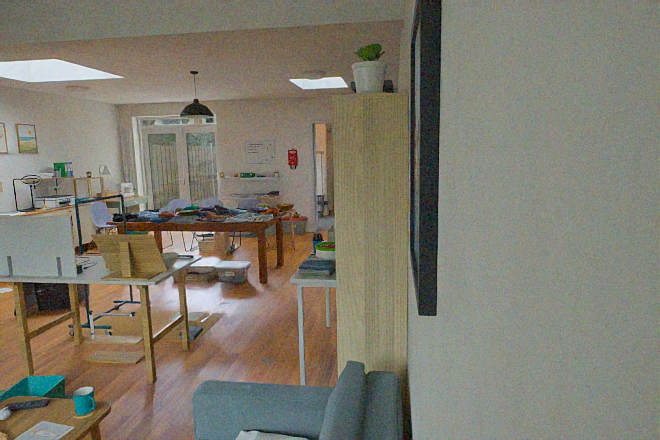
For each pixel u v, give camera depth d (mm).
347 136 1753
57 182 7271
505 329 221
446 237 471
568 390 141
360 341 1878
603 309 118
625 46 106
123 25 2756
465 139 346
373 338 1867
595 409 122
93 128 8140
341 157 1769
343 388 1427
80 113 7803
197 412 1818
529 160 182
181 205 7423
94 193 8169
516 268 201
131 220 5438
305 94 7915
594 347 123
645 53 98
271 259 6516
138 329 3998
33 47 2979
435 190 554
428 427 715
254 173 8610
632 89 103
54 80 5945
